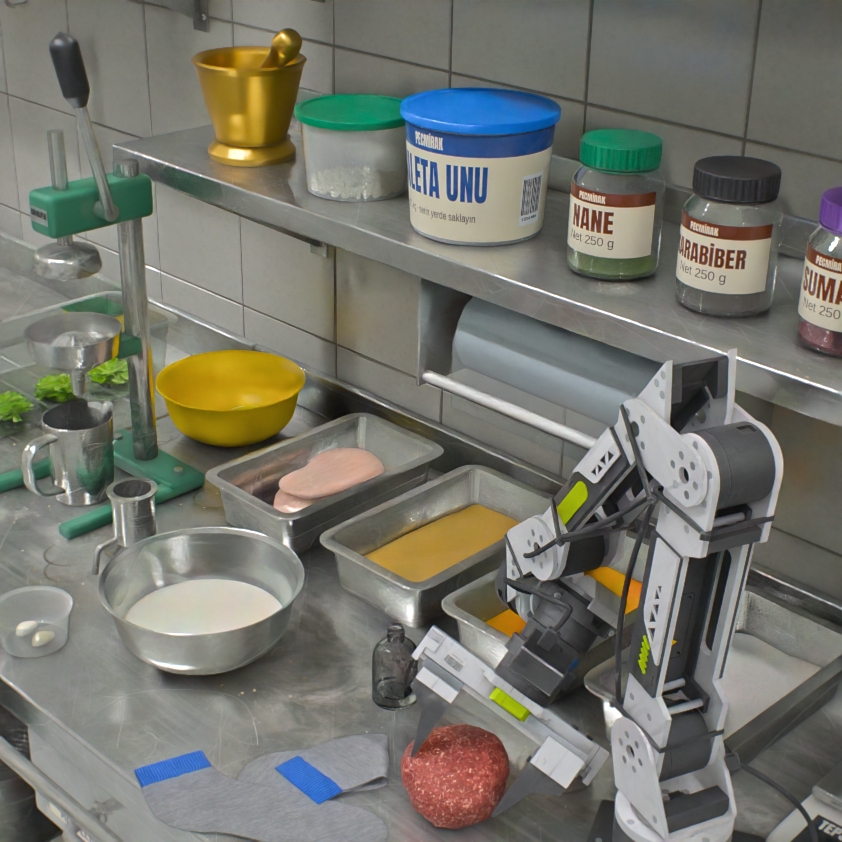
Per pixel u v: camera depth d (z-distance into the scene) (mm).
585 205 1328
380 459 1855
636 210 1317
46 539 1695
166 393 1935
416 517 1682
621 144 1310
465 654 1267
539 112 1427
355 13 1764
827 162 1375
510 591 1295
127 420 1990
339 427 1841
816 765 1351
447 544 1650
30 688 1435
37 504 1770
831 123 1361
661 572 1061
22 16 2295
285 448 1783
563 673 1163
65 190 1629
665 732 1108
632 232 1325
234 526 1722
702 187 1241
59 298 2401
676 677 1159
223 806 1281
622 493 1201
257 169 1666
